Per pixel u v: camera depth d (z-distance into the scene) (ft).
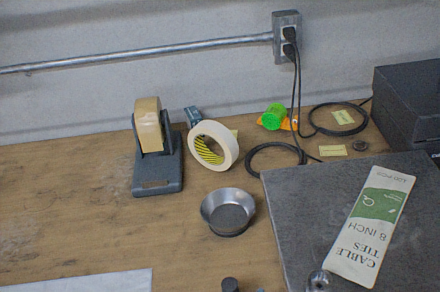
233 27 3.090
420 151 2.610
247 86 3.403
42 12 2.917
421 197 2.311
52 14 2.931
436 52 3.346
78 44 3.078
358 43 3.246
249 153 3.071
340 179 2.489
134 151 3.260
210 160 2.979
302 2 3.015
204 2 2.961
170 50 3.098
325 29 3.155
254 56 3.245
